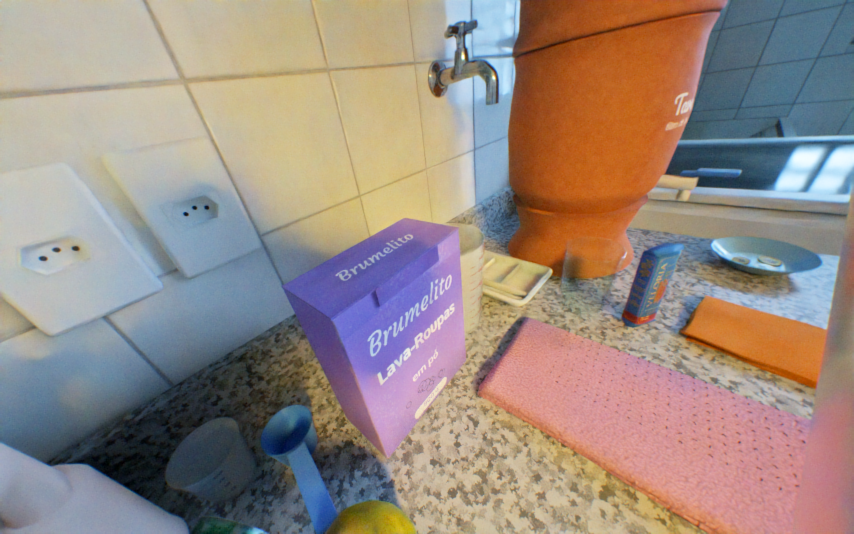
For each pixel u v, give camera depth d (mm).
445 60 450
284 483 271
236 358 325
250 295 336
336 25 317
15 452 153
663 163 369
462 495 241
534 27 345
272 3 271
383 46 365
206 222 276
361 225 424
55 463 246
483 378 334
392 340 227
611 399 280
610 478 234
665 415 260
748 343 305
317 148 343
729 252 451
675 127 340
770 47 1110
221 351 331
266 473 281
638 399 276
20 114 191
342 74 338
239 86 271
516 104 411
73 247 225
